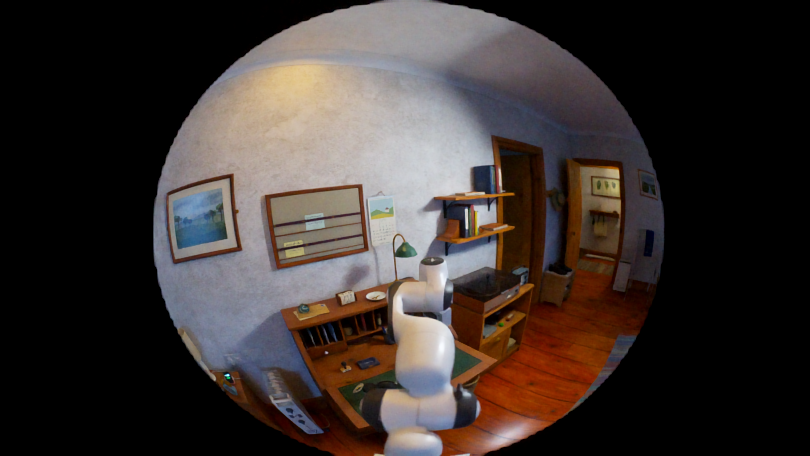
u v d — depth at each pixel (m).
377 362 1.106
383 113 1.377
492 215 2.064
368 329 1.336
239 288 1.052
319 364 1.083
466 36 0.909
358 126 1.307
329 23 0.638
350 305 1.246
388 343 1.291
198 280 0.893
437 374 0.354
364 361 1.113
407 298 0.672
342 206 1.323
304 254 1.236
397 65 1.337
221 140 0.878
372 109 1.332
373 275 1.507
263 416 0.724
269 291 1.155
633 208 2.384
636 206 2.319
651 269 2.026
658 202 1.742
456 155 1.746
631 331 1.453
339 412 0.931
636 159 2.059
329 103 1.180
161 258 0.685
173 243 0.766
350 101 1.246
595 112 1.795
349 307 1.223
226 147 0.908
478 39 0.929
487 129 1.911
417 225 1.637
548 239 2.823
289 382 1.231
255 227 1.082
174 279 0.769
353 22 0.693
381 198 1.456
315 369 0.945
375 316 1.489
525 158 2.587
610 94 0.972
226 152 0.915
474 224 1.686
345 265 1.395
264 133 1.018
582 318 2.258
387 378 0.996
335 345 1.190
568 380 1.329
